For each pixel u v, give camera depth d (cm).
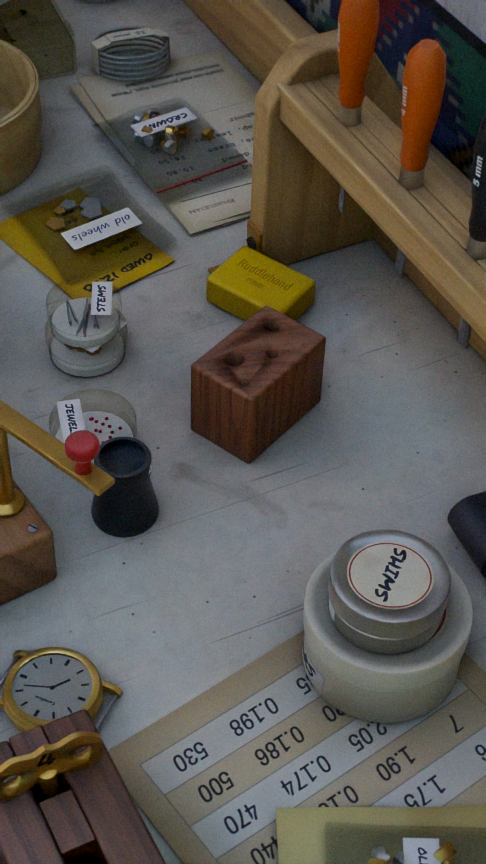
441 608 54.8
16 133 79.5
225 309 74.6
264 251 76.1
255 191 74.4
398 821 54.6
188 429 69.0
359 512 65.6
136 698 58.4
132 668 59.4
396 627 54.1
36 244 78.4
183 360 72.3
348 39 63.8
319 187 74.9
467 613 57.0
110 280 76.4
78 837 49.7
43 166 83.4
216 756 56.6
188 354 72.7
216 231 79.6
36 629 60.6
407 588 55.1
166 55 89.6
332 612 56.2
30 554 60.2
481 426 69.6
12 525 60.4
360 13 62.8
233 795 55.4
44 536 60.2
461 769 56.5
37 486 66.2
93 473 54.7
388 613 54.2
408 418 69.9
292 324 68.1
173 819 54.5
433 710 58.3
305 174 73.8
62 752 50.2
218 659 59.8
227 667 59.5
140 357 72.4
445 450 68.5
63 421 66.6
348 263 78.0
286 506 65.8
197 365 66.0
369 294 76.2
